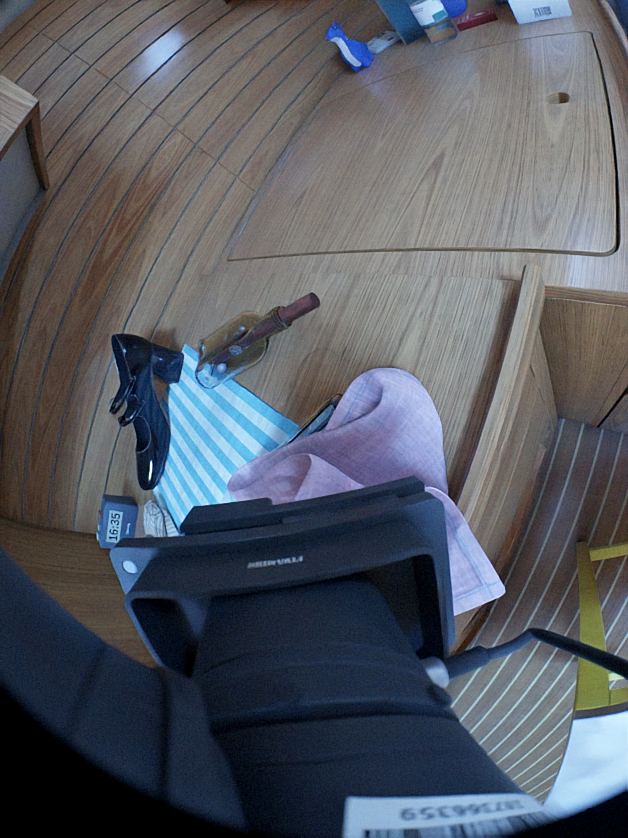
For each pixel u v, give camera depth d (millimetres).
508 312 212
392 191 366
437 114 386
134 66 347
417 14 433
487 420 173
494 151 301
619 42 233
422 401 203
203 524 85
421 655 80
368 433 179
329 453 180
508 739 416
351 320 292
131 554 63
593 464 705
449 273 276
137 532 401
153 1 297
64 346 388
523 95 311
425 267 294
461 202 299
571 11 332
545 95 291
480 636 657
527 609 633
